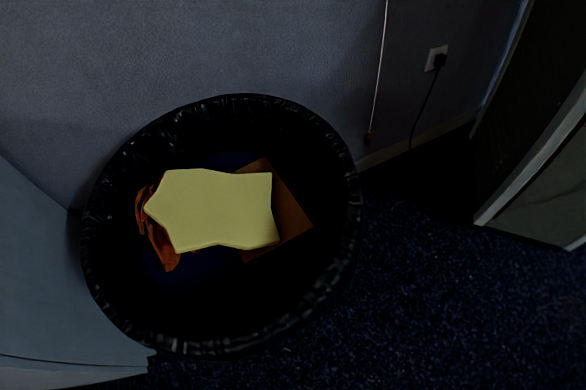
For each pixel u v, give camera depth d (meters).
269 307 0.352
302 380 0.632
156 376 0.676
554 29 0.401
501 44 0.764
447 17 0.600
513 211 0.638
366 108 0.775
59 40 0.350
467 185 0.907
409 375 0.583
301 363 0.662
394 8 0.537
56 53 0.363
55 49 0.357
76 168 0.552
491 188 0.696
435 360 0.589
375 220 0.899
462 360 0.567
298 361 0.667
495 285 0.668
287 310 0.251
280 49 0.536
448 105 0.936
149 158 0.489
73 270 0.539
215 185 0.410
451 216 0.848
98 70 0.421
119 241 0.407
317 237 0.401
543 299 0.588
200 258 0.401
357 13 0.522
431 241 0.811
